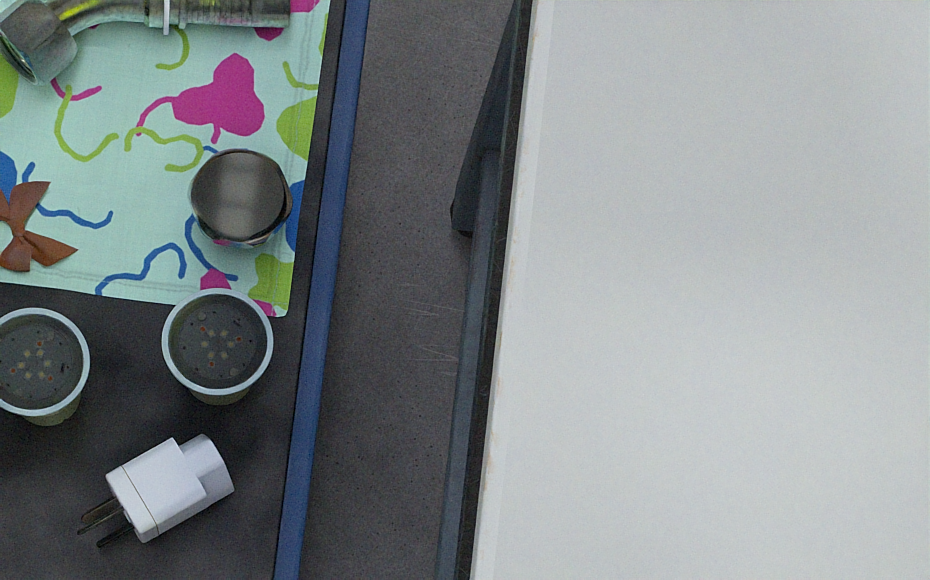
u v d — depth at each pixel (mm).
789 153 707
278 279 996
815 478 688
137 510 934
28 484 971
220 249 997
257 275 996
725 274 698
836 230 703
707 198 702
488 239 1421
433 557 1588
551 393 686
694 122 707
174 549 971
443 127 1649
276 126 1010
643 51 710
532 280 693
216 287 993
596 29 710
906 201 707
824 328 697
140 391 983
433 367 1614
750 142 707
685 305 695
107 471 975
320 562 1581
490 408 693
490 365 706
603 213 699
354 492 1592
